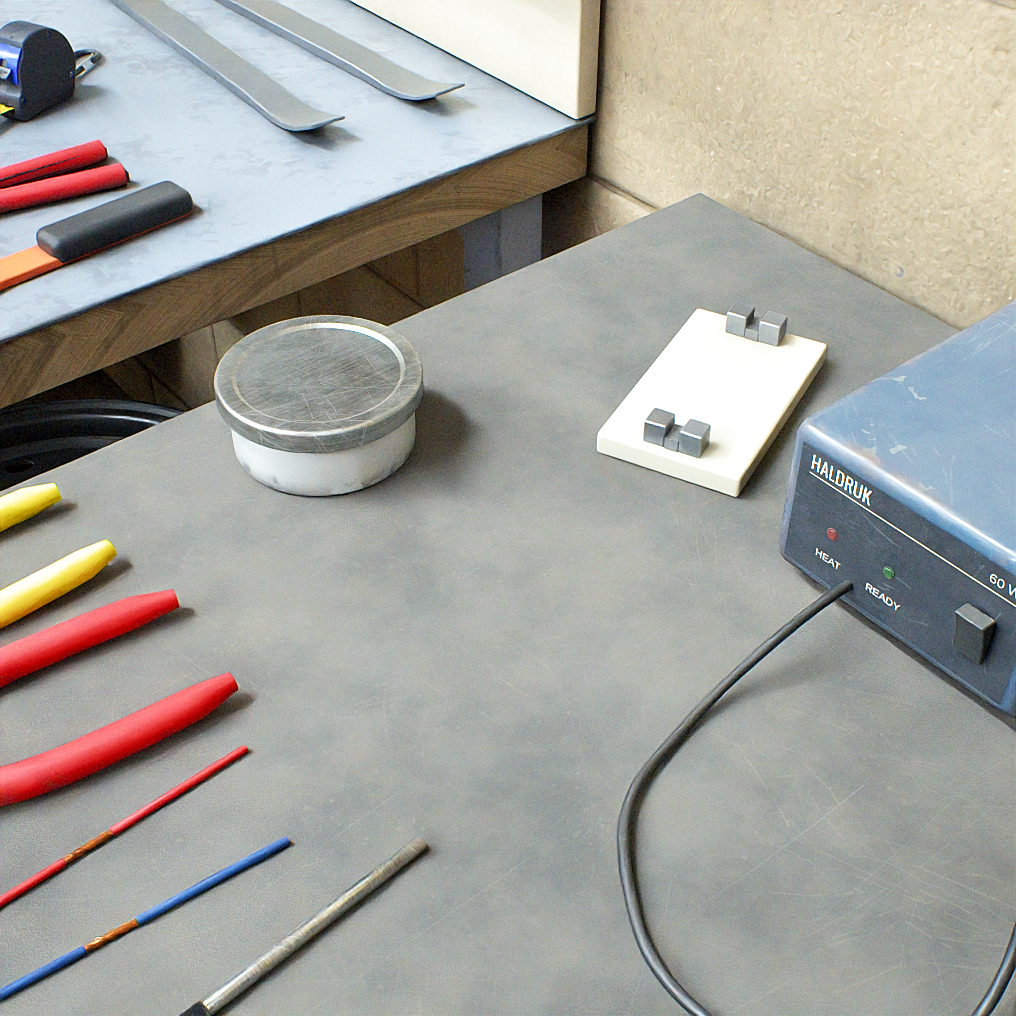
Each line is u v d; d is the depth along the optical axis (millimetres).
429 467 649
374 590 587
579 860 487
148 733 516
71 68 932
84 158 859
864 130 761
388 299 1254
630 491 636
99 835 492
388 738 528
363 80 962
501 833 496
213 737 528
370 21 1040
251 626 571
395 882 480
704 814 502
